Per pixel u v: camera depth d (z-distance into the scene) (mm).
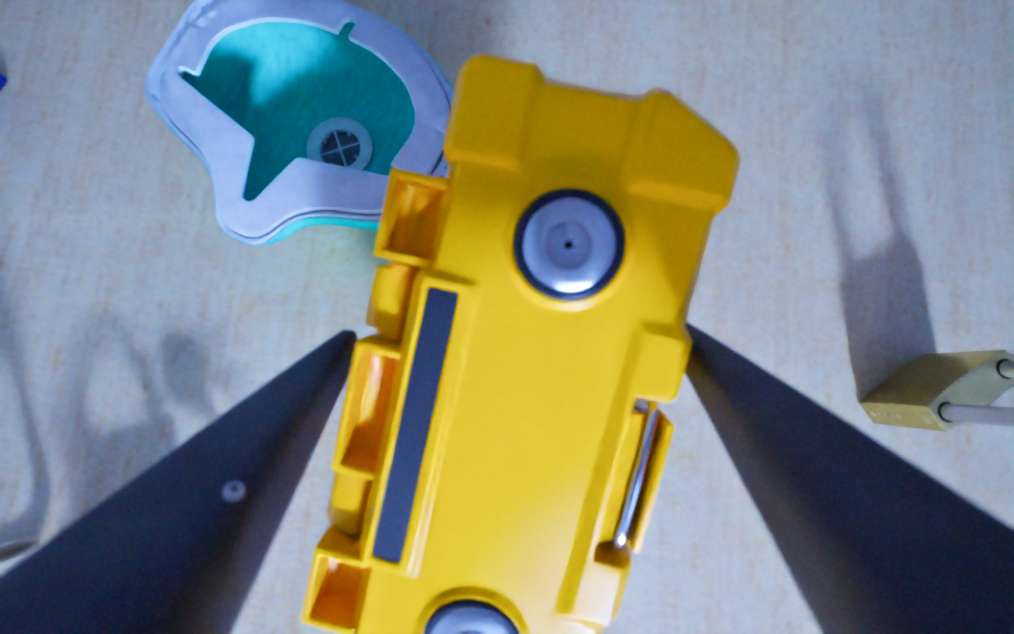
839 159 281
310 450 98
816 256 272
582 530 109
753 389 96
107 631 56
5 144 273
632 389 104
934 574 59
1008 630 53
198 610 63
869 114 285
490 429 109
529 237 102
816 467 76
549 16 290
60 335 259
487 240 105
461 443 110
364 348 111
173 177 272
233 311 262
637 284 103
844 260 272
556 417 107
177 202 270
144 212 269
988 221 277
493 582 112
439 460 110
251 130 259
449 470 110
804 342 265
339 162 268
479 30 288
